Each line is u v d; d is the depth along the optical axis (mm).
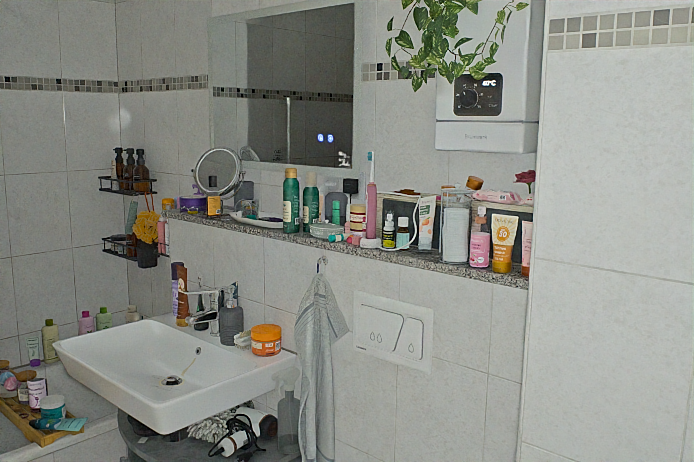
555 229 981
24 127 2407
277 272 1794
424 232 1487
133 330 2021
